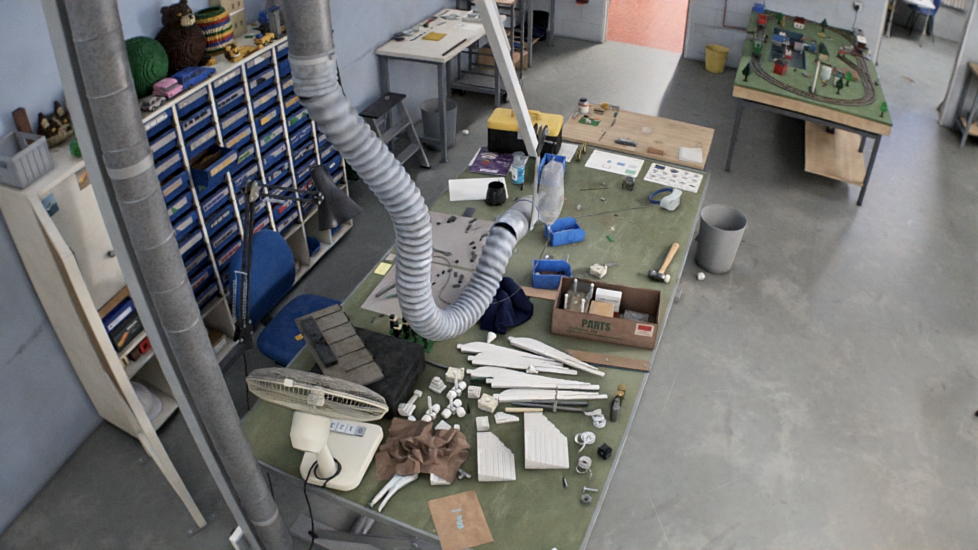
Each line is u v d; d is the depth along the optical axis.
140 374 3.368
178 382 1.679
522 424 2.345
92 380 2.961
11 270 2.535
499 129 3.763
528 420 2.334
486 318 2.723
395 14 5.122
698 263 4.352
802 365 3.638
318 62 1.385
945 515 2.760
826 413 3.351
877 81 5.066
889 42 8.862
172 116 2.820
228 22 3.183
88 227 2.508
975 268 4.365
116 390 2.636
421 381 2.502
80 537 2.701
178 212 3.048
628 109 6.242
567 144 3.953
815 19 6.497
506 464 2.196
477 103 6.305
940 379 3.494
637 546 2.799
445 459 2.201
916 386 3.464
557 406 2.396
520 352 2.607
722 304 4.060
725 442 3.236
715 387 3.528
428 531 2.008
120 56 1.100
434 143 5.347
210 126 3.119
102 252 2.617
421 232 1.752
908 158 5.736
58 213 2.334
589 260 3.077
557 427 2.333
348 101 1.500
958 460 3.017
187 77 2.852
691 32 7.219
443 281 2.956
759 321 3.935
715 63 7.029
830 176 4.976
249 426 2.315
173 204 2.976
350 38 4.654
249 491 1.907
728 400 3.453
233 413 1.738
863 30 6.311
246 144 3.453
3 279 2.500
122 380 2.198
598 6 7.482
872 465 3.056
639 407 3.432
